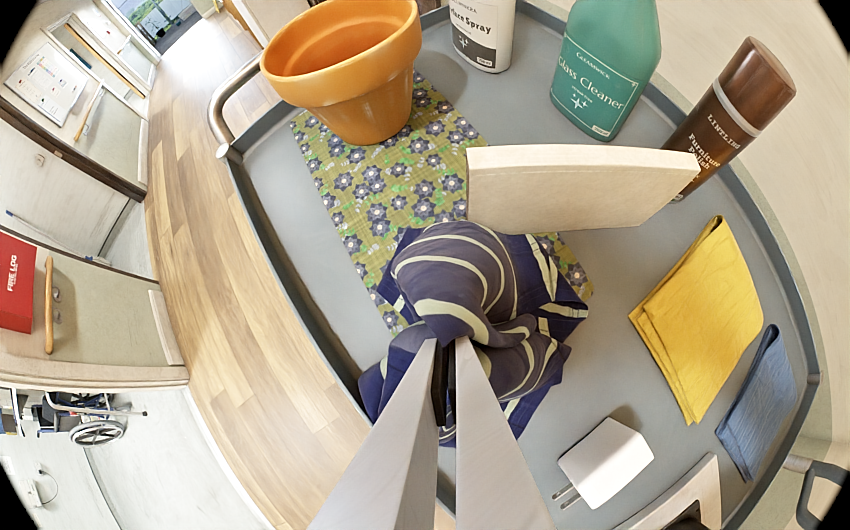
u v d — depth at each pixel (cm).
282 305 123.9
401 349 21.8
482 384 5.1
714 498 13.3
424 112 29.7
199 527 96.9
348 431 107.4
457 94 30.0
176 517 99.0
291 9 111.0
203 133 166.9
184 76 210.4
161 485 106.3
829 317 12.0
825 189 9.6
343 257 27.0
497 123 28.4
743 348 18.1
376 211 27.5
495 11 21.3
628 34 13.8
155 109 206.6
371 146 29.5
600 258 23.9
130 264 151.5
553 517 18.6
